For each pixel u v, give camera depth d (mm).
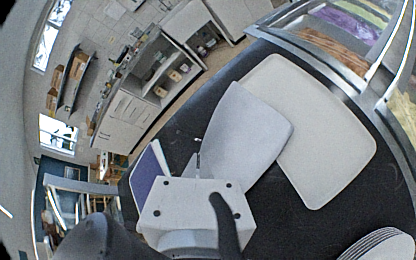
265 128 227
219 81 365
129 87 1536
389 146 112
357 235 99
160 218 87
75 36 845
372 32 158
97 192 456
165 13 1344
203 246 67
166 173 371
